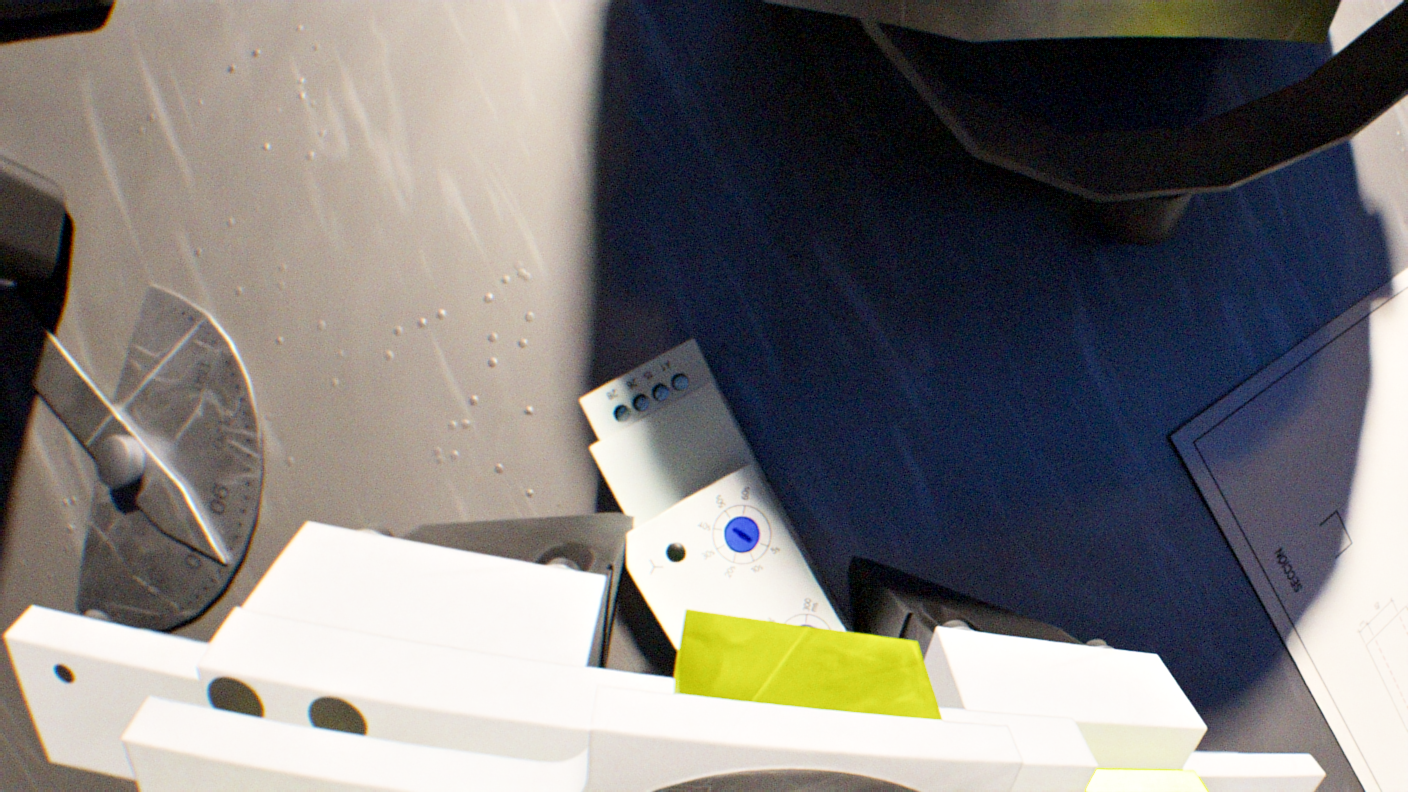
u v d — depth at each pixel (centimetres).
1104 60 22.8
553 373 16.9
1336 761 30.6
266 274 12.5
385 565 7.1
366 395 14.4
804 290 19.8
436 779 5.5
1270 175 26.1
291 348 13.2
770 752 6.9
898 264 20.9
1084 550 24.6
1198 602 26.7
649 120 17.0
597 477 17.8
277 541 13.5
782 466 20.1
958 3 8.0
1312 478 28.2
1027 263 22.6
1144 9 7.9
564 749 6.9
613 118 16.6
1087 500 24.4
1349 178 27.7
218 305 11.8
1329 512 28.8
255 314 12.5
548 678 7.2
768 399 19.7
